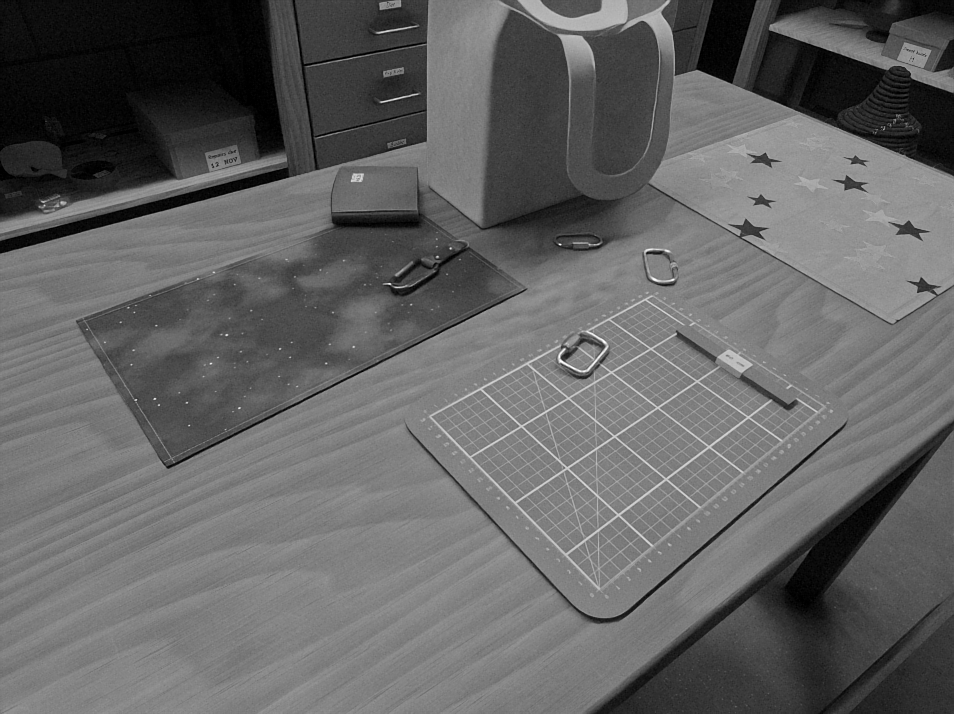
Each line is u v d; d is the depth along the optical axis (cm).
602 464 48.7
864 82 273.3
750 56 252.0
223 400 52.1
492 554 43.4
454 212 74.4
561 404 53.0
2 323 58.0
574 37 60.5
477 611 40.5
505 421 51.4
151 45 199.8
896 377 57.3
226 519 44.5
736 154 87.4
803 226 74.7
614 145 77.6
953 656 91.6
